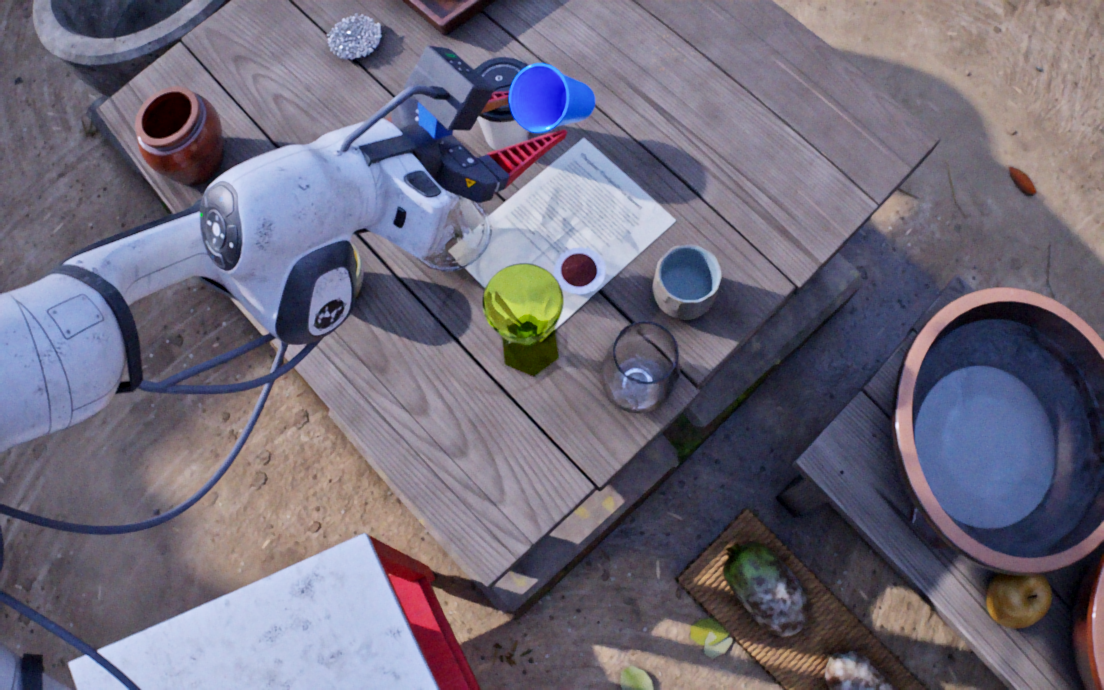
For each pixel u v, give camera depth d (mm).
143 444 1629
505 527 978
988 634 1163
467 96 709
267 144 1154
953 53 1908
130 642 981
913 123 1147
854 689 1353
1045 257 1724
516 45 1198
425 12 1174
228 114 1174
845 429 1278
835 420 1283
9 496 1594
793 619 1414
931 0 1965
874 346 1666
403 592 1386
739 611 1496
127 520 1578
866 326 1680
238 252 639
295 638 985
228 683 965
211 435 1634
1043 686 1129
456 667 1344
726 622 1490
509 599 1409
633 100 1162
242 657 977
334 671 971
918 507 1069
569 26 1208
